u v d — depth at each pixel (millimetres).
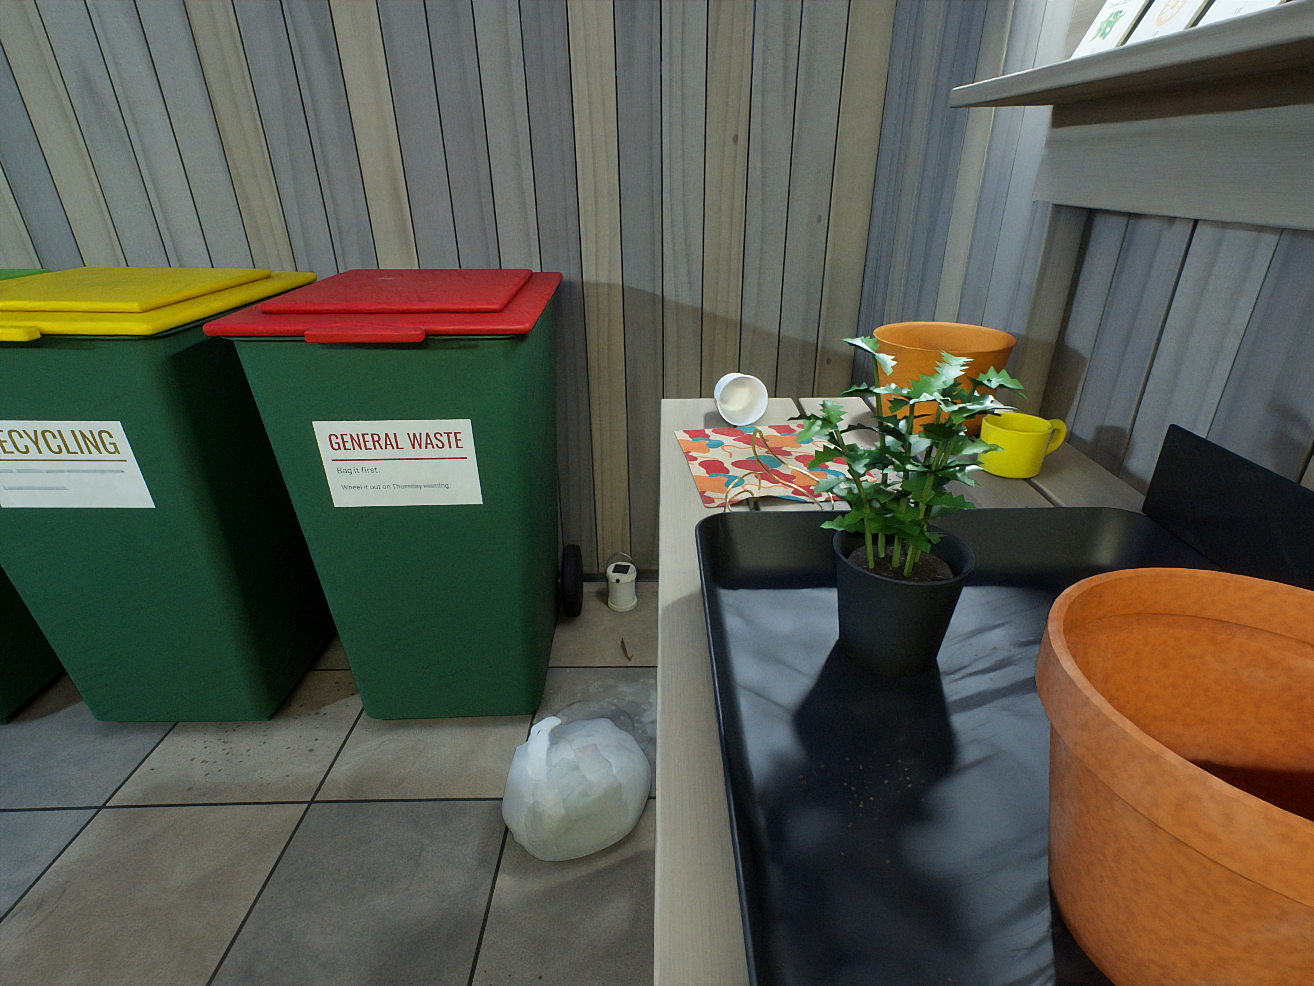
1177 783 213
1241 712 311
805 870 318
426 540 1350
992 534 544
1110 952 272
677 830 342
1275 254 586
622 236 1713
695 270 1746
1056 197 801
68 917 1215
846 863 321
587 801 1230
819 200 1679
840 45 1548
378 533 1339
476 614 1437
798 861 322
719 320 1799
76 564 1375
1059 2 903
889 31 1538
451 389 1208
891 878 315
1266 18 393
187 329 1242
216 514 1346
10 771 1501
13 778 1484
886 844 330
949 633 475
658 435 1933
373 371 1189
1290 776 302
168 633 1453
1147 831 233
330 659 1810
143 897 1242
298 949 1155
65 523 1331
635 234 1711
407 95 1588
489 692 1538
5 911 1229
